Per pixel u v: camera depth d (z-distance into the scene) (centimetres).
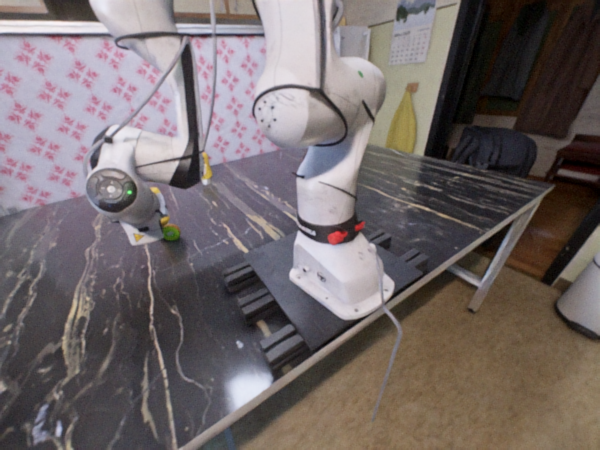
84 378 40.1
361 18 184.5
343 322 40.4
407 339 117.6
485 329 119.0
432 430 87.7
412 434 87.1
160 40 35.4
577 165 218.2
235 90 128.4
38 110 93.6
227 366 40.1
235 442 88.9
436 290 141.7
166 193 107.3
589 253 120.7
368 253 43.1
